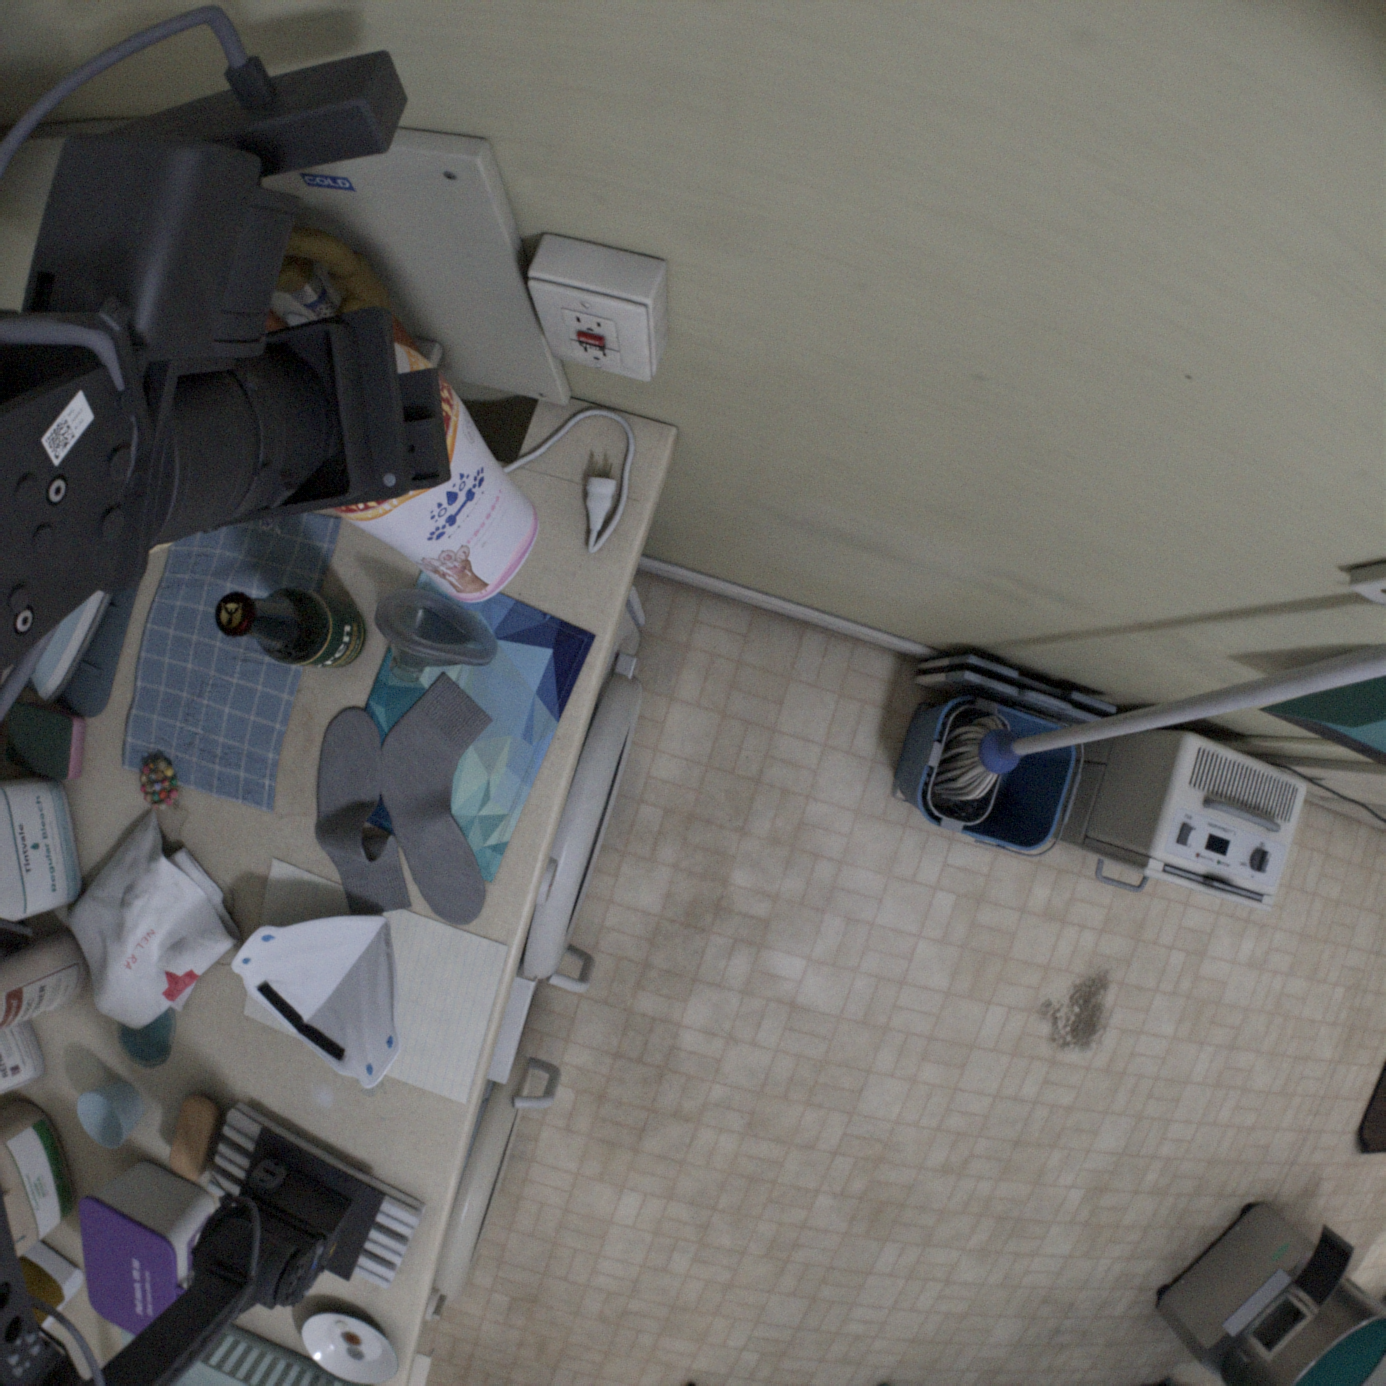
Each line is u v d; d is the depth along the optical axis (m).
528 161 0.379
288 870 0.749
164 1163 0.742
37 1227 0.643
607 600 0.757
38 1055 0.733
